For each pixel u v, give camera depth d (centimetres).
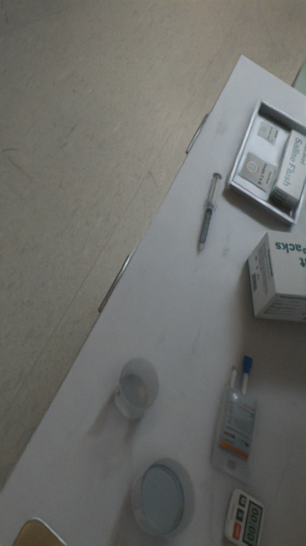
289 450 84.0
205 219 104.6
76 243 200.6
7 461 158.7
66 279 192.5
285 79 257.3
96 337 91.8
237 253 102.8
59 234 202.1
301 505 79.7
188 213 106.8
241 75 129.2
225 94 125.3
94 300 189.0
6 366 174.1
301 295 86.2
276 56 265.6
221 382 89.2
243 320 95.5
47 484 78.8
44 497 77.9
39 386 171.5
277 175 110.0
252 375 90.2
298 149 112.0
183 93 246.3
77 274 193.9
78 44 257.9
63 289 190.3
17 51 252.1
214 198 107.9
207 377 89.5
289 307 90.7
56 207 208.3
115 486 79.4
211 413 86.3
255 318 95.9
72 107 236.2
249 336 93.9
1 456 159.3
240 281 99.6
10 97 236.4
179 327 93.9
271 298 88.1
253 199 108.1
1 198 208.4
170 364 90.2
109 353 90.4
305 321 95.6
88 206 209.7
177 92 246.4
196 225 105.5
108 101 239.9
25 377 172.7
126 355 90.5
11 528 75.3
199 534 76.7
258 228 106.2
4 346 177.6
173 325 94.0
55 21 265.5
